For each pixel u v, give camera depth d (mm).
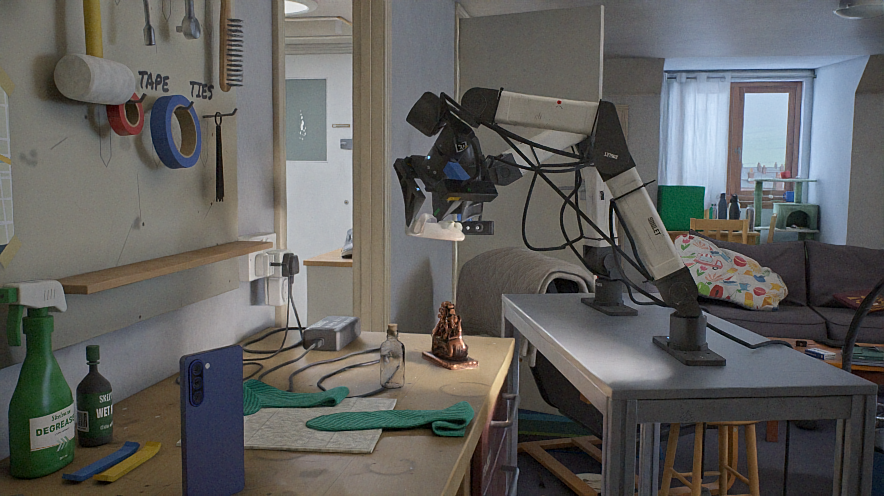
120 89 1075
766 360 1434
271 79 1835
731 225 6206
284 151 1886
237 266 1608
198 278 1449
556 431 3905
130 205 1229
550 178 4054
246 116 1709
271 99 1838
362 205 2838
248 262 1650
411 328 3357
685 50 5832
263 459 1022
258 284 1794
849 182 6378
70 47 1079
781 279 4968
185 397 850
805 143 7572
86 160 1119
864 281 4935
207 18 1456
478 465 1350
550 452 3633
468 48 4231
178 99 1277
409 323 3317
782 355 1473
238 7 1657
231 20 1452
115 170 1188
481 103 1473
